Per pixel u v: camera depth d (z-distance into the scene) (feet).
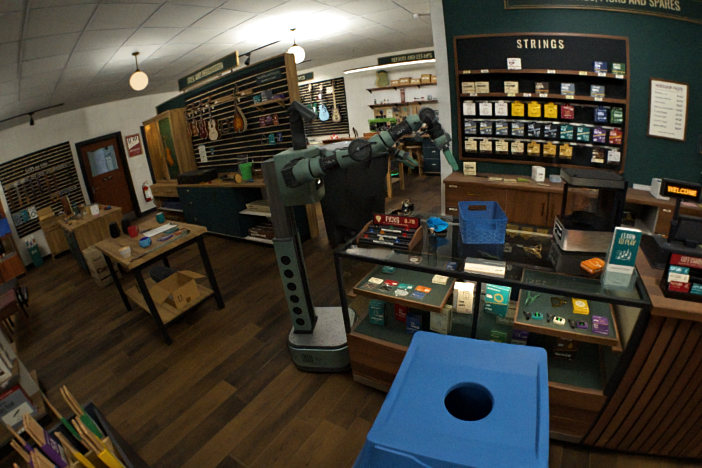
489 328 4.924
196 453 4.532
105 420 2.613
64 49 6.507
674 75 5.010
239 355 7.054
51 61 6.814
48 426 4.426
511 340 4.378
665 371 2.602
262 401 5.740
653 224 6.031
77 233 10.544
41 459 1.433
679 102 5.197
